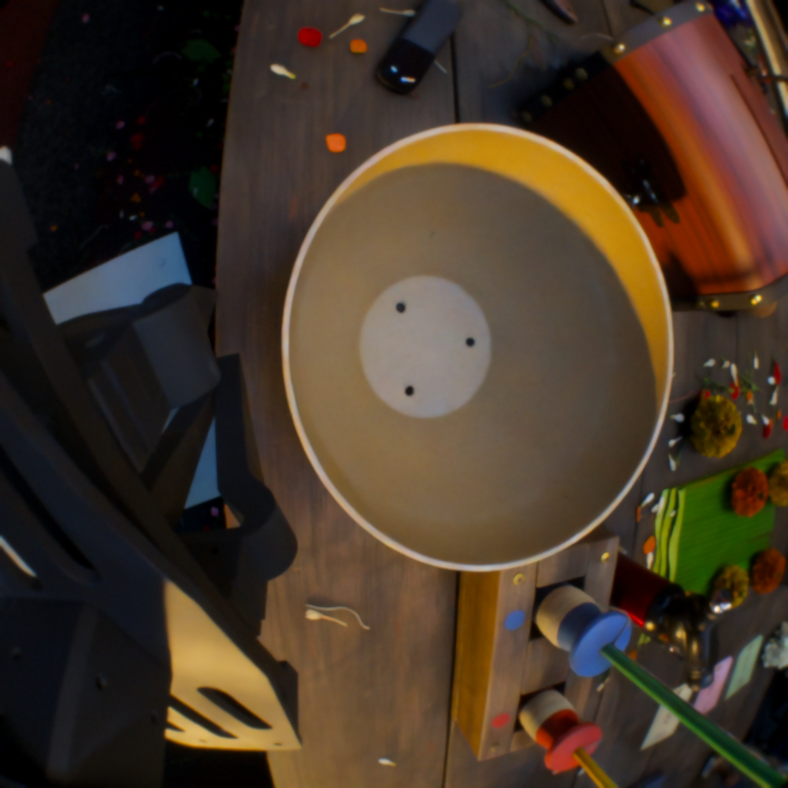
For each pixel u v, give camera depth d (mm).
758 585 393
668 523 364
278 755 301
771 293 217
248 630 101
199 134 877
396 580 309
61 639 52
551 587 271
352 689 310
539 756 369
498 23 289
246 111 255
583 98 240
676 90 187
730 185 200
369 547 302
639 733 409
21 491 65
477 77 290
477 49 287
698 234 239
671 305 302
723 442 324
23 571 57
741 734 514
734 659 447
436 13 261
